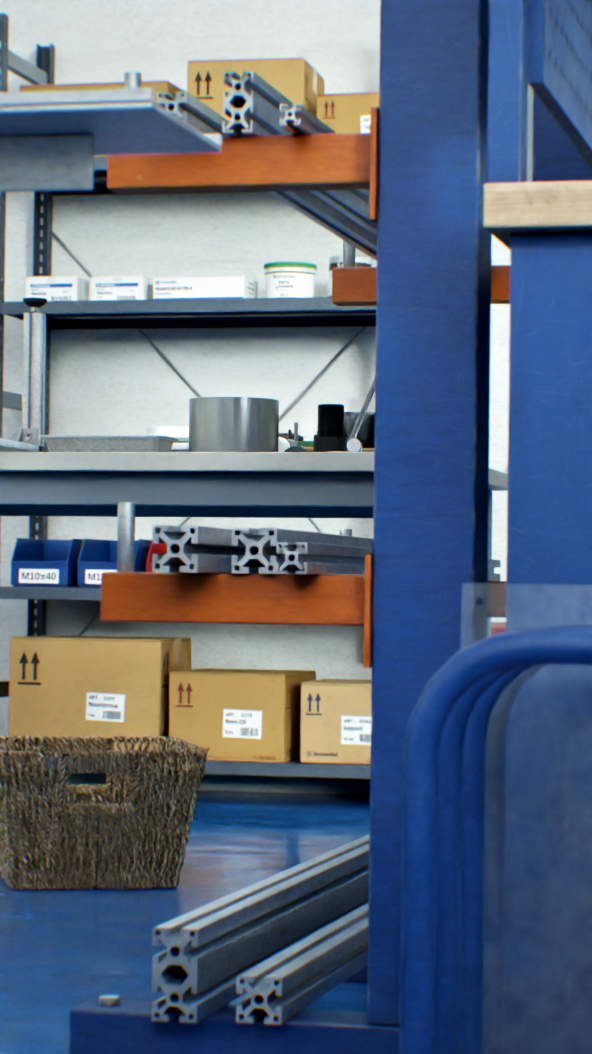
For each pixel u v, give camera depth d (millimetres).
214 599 2527
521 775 2272
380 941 2461
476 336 2454
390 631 2465
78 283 6583
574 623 2264
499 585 3492
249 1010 2463
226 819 5954
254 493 3809
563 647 1803
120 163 2559
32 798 4496
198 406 3860
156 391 6855
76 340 6910
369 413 4326
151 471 3831
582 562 2264
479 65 2459
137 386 6867
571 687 2264
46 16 6950
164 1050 2507
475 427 2452
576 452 2268
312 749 6342
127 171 2557
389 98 2477
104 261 6897
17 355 6947
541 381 2276
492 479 4176
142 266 6872
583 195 2241
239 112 2511
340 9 6763
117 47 6902
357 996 3387
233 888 4587
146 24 6885
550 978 2262
